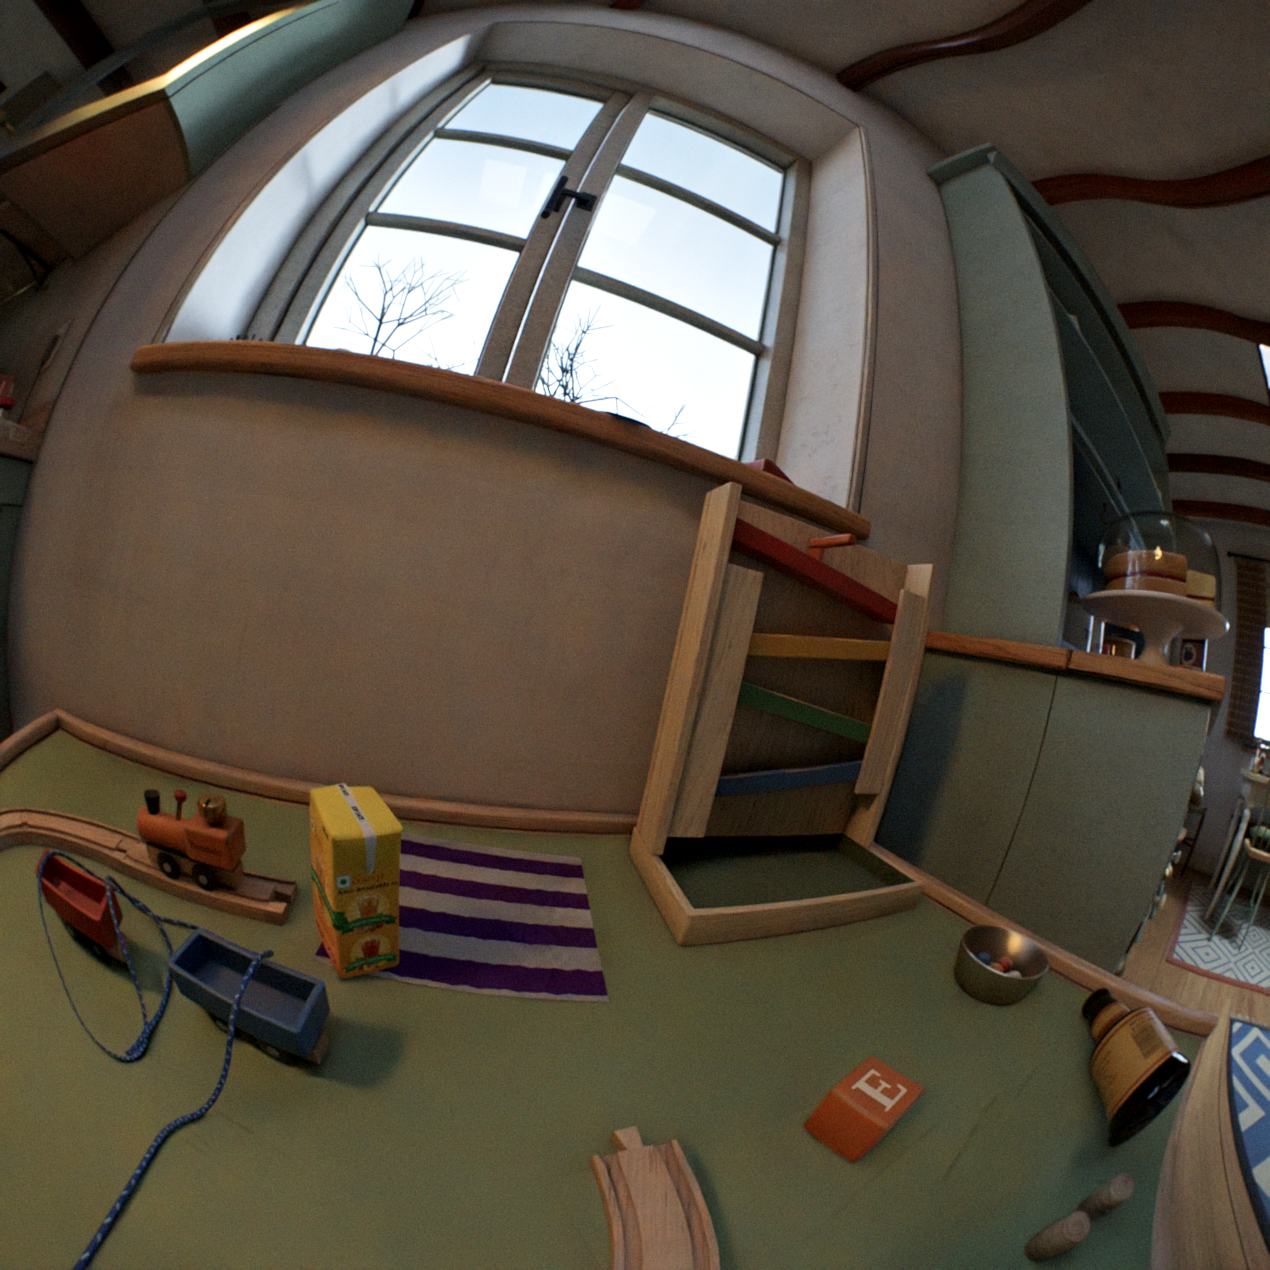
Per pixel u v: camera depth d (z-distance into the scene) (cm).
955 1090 16.2
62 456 18.7
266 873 25.3
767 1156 13.5
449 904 30.1
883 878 44.9
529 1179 10.9
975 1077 16.9
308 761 38.6
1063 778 44.0
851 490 59.3
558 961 27.1
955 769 59.6
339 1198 5.1
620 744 50.9
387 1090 13.5
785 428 75.1
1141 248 40.6
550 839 44.8
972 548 64.8
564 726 48.3
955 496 68.2
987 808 53.4
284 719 37.3
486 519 42.6
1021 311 52.5
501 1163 11.4
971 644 58.9
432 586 41.6
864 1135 12.6
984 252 56.8
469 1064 17.0
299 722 37.9
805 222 72.6
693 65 44.2
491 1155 11.8
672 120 63.4
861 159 55.1
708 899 37.7
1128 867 32.3
